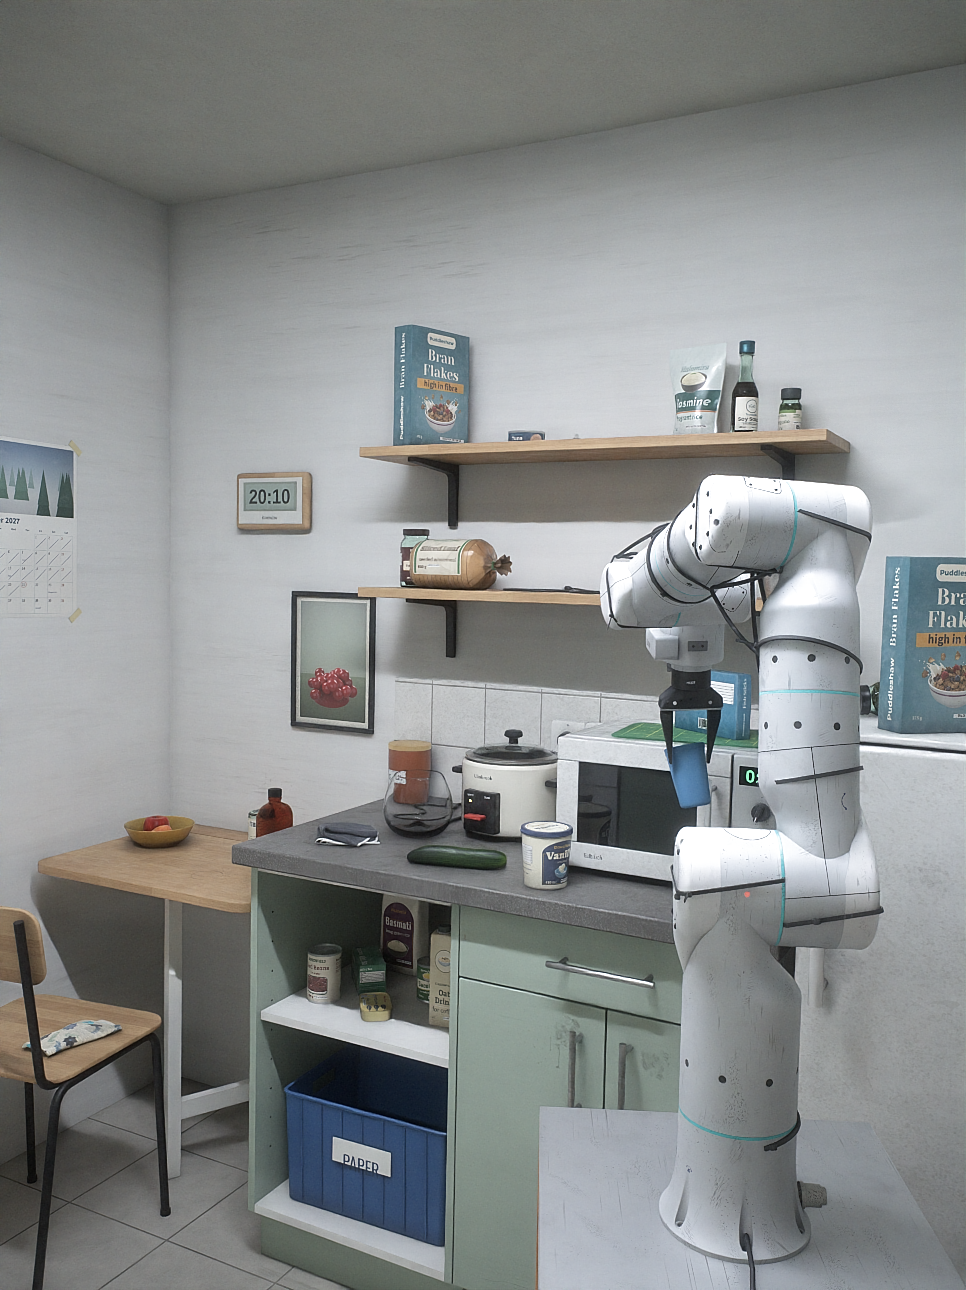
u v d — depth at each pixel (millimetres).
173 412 3115
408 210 2724
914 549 2227
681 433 2330
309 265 2870
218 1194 2651
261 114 2437
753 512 1183
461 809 2445
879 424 2244
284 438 2941
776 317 2327
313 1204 2362
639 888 2041
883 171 2215
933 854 1646
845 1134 1402
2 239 2626
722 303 2378
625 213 2467
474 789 2375
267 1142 2399
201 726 3135
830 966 1726
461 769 2486
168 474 3130
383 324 2777
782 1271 1126
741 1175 1147
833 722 1150
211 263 3020
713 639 1698
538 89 2278
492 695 2682
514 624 2654
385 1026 2283
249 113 2433
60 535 2812
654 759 2040
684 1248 1159
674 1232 1177
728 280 2369
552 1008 2012
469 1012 2095
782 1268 1131
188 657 3143
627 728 2230
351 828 2341
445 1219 2147
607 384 2509
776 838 1161
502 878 2086
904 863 1665
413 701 2789
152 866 2712
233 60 2183
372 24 2025
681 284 2417
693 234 2399
